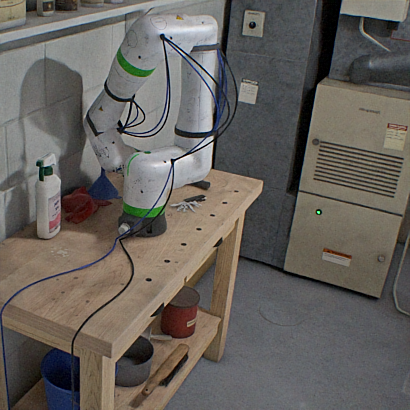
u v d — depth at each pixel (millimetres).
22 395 2232
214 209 2083
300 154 3257
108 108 1898
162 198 1858
